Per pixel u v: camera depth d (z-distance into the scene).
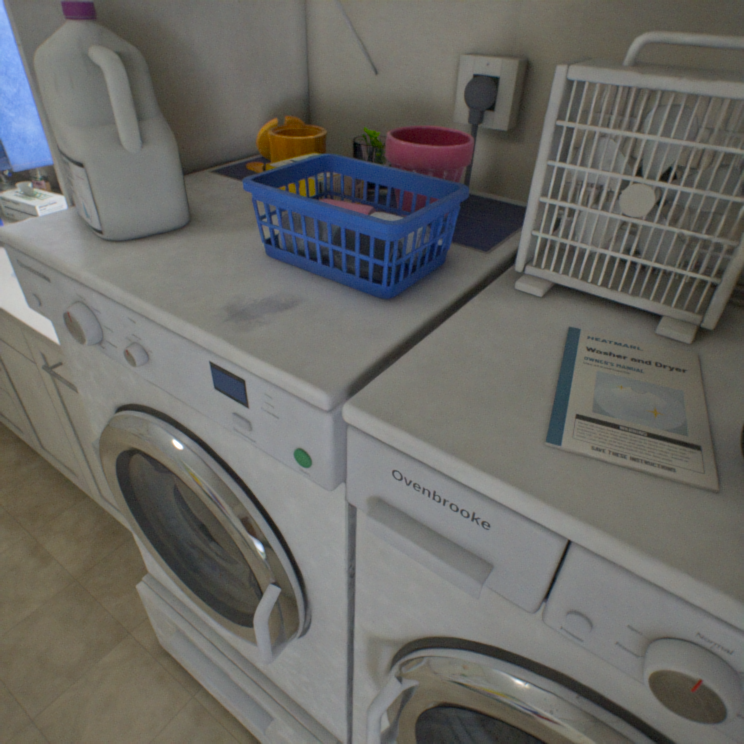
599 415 0.508
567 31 0.924
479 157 1.124
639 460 0.461
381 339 0.611
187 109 1.056
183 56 1.009
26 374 1.728
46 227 0.847
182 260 0.763
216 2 1.022
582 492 0.436
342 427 0.573
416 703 0.700
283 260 0.759
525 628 0.560
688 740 0.494
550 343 0.614
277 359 0.575
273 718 1.206
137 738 1.446
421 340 0.616
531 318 0.658
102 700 1.519
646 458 0.464
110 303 0.723
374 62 1.163
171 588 1.381
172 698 1.528
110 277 0.716
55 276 0.789
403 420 0.501
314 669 1.014
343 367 0.566
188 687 1.552
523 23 0.958
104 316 0.753
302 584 0.878
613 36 0.889
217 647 1.297
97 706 1.506
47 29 0.818
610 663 0.466
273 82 1.201
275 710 1.193
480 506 0.469
